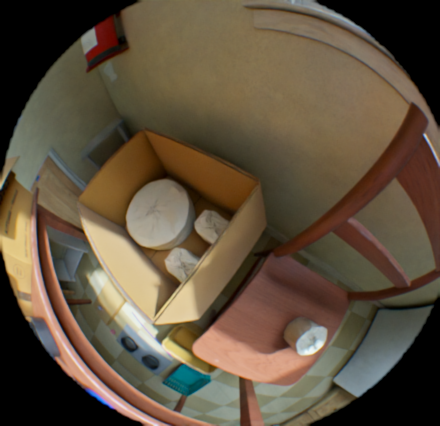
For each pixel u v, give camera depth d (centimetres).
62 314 9.2
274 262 37.0
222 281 32.6
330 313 28.8
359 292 25.9
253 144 38.9
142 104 49.7
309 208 45.0
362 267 44.0
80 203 30.6
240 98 27.5
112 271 22.3
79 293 63.9
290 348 25.6
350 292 30.0
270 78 19.1
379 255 13.2
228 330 29.7
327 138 22.7
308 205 44.2
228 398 34.7
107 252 26.8
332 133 20.9
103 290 65.4
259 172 47.9
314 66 11.7
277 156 37.0
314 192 37.9
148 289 28.7
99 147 75.5
